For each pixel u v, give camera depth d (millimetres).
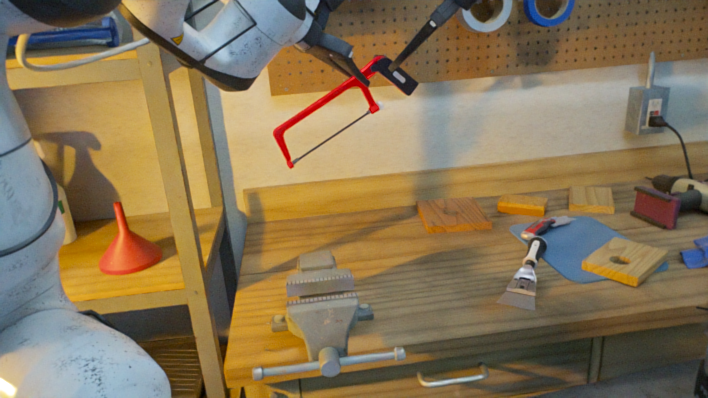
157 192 1290
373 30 1200
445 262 1058
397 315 889
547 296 914
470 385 900
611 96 1358
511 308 886
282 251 1158
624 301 883
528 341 841
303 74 1213
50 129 1206
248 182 1311
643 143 1417
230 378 791
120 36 1068
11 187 341
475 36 1235
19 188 347
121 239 1009
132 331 1411
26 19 346
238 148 1278
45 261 379
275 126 1271
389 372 869
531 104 1337
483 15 1221
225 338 1456
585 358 913
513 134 1359
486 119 1335
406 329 850
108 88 1192
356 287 987
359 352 806
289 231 1260
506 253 1076
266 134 1275
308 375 808
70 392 342
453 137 1340
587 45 1278
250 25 687
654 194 1138
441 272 1020
